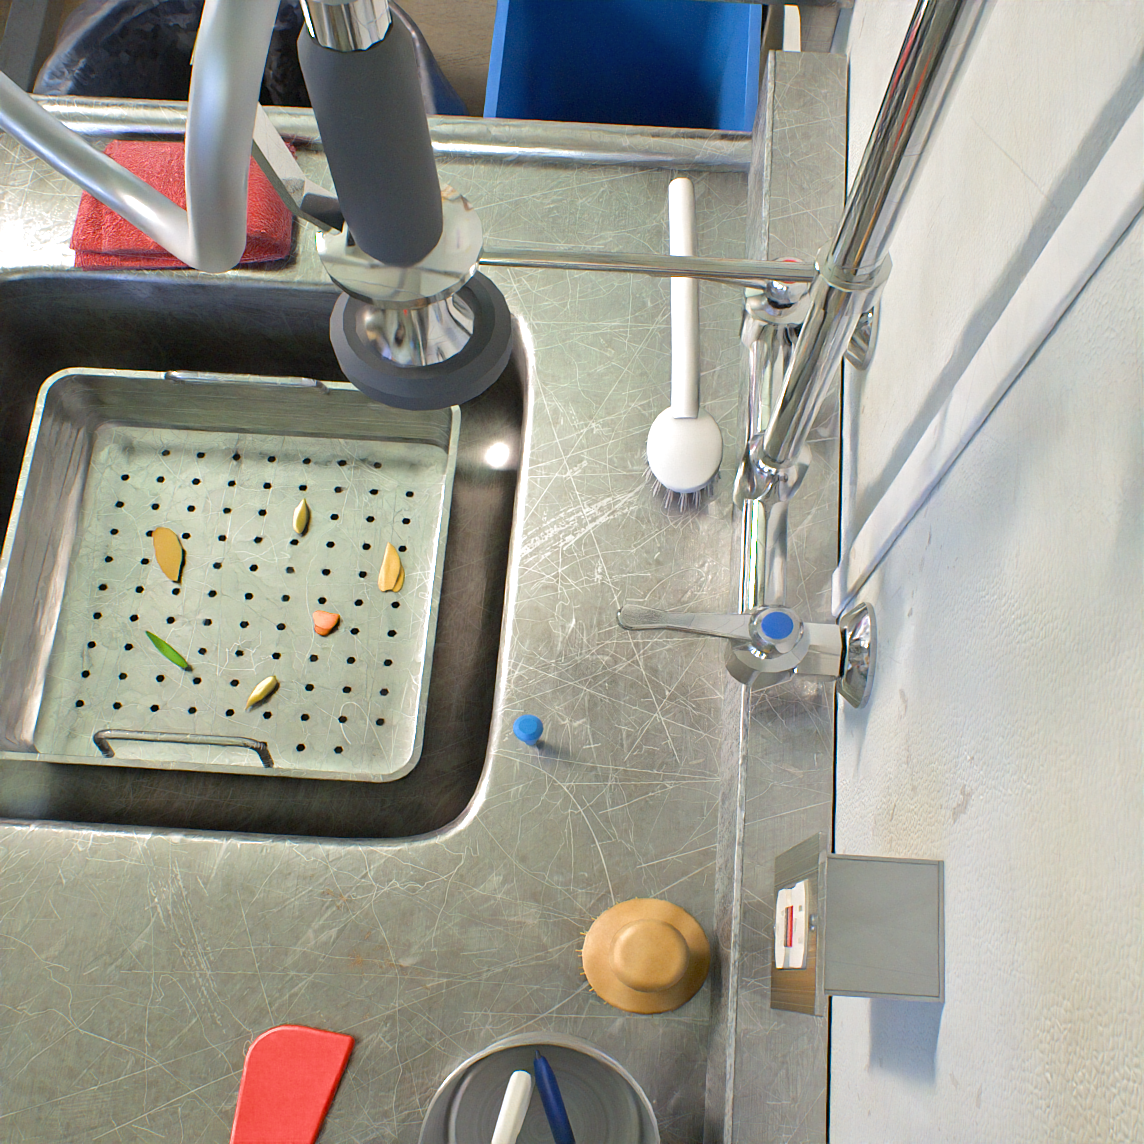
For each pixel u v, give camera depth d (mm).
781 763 737
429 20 1556
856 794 679
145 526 1042
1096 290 389
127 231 938
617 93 1578
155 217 463
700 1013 791
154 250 936
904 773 579
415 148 435
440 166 974
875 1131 581
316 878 815
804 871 527
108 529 1041
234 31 309
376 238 476
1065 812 381
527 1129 768
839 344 548
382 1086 777
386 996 793
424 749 1001
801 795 732
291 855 819
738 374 922
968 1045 456
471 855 819
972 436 511
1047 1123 376
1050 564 410
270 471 1057
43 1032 786
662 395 917
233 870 816
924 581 570
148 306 987
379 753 988
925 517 577
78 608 1021
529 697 850
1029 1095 392
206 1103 774
